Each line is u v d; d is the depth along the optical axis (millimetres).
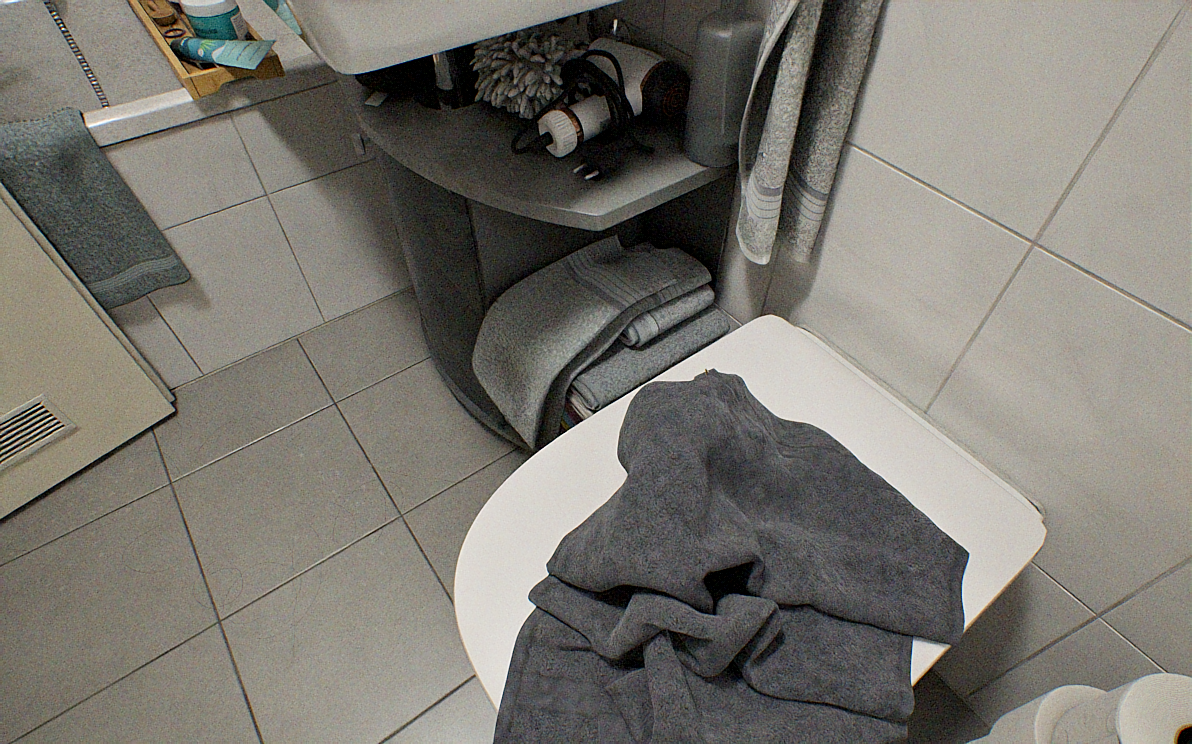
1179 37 426
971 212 596
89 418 1119
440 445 1212
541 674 520
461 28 532
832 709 490
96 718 908
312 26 467
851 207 702
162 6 1192
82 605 1011
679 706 460
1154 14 431
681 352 897
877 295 728
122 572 1046
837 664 505
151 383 1175
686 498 500
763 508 592
